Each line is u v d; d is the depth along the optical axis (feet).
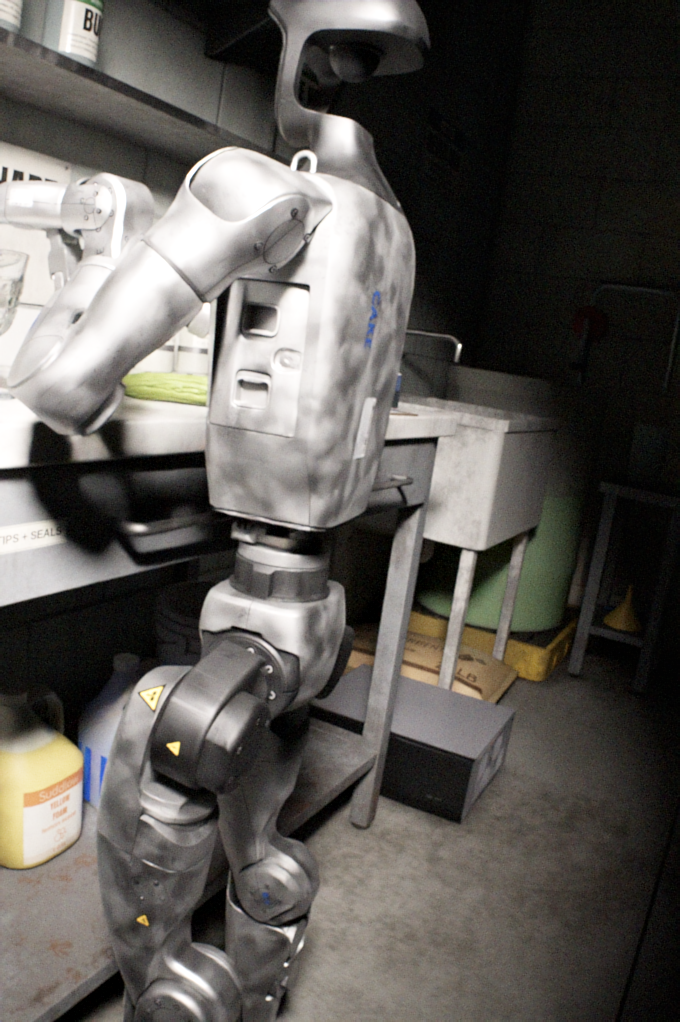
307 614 2.330
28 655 5.061
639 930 4.792
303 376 2.044
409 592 5.235
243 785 2.988
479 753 5.826
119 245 2.059
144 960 2.329
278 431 2.098
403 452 4.571
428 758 5.807
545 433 7.842
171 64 4.917
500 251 10.612
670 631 10.197
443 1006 4.007
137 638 6.019
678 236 9.519
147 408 2.947
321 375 2.038
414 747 5.846
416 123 8.025
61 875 3.670
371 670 7.144
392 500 4.585
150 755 2.141
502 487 6.931
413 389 9.442
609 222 9.889
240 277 2.053
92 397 1.820
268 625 2.309
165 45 4.827
